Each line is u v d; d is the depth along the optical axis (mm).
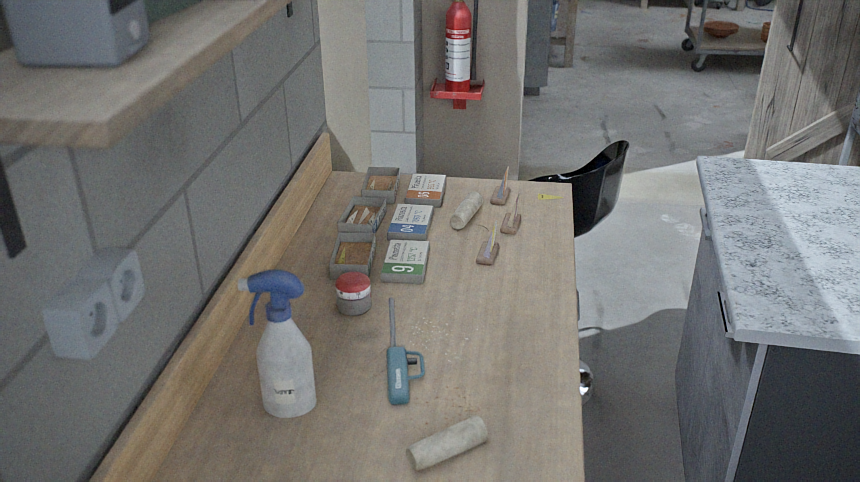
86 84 673
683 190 3849
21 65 722
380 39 3285
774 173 2038
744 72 5422
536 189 1846
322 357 1308
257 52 1456
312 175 1773
